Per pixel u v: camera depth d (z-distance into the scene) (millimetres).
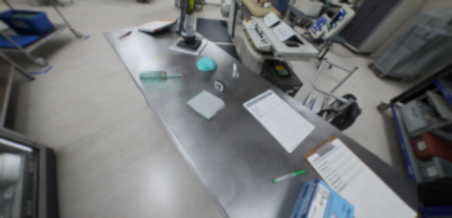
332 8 3891
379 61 2843
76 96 1522
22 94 1449
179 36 1024
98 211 931
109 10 3253
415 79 2766
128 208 962
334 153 529
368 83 2588
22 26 1766
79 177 1042
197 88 675
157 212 968
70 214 904
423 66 2454
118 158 1164
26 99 1416
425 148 1309
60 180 1014
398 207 430
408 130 1548
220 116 579
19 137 895
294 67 2617
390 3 2767
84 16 2866
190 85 682
